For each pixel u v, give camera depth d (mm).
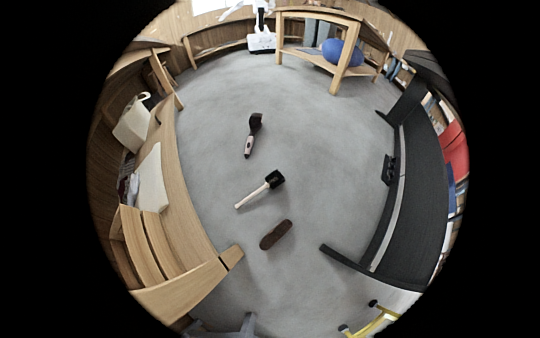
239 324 219
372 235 453
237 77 988
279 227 469
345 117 769
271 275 398
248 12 905
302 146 652
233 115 744
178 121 752
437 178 160
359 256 413
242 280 379
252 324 191
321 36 1142
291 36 1742
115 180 272
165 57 820
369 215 500
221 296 318
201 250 255
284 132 687
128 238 78
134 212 149
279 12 453
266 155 626
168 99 574
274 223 498
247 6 719
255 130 649
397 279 117
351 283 346
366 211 510
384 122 807
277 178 517
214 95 862
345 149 655
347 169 604
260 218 506
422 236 137
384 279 122
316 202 536
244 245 454
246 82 931
